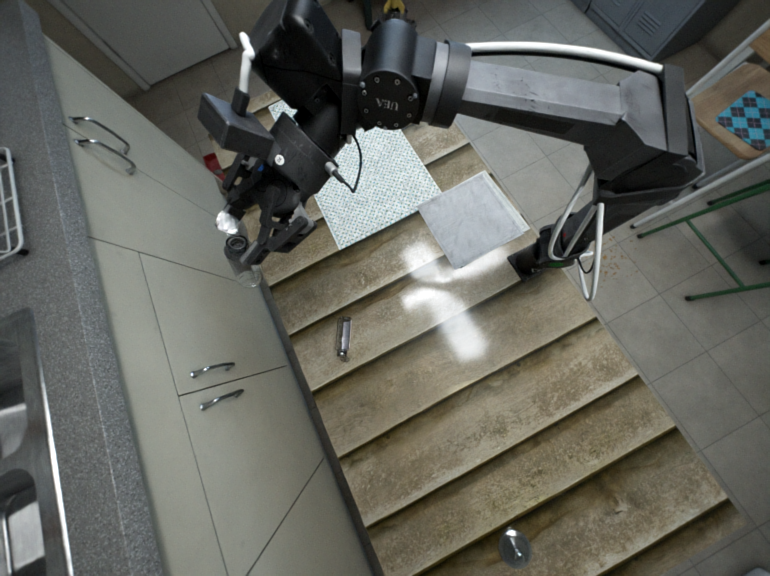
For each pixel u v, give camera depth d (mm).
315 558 741
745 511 1031
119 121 887
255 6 1708
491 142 1504
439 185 692
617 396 546
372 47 191
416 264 647
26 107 588
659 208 1338
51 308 465
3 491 496
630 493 506
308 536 758
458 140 719
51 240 499
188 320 736
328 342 620
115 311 556
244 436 718
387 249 662
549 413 549
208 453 595
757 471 1057
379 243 668
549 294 605
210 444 610
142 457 472
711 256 1263
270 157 234
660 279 1257
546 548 497
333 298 644
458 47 188
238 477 637
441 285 630
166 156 1059
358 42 200
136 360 547
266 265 678
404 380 587
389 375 592
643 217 1334
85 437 408
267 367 990
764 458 1065
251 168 292
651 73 222
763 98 938
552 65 1595
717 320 1196
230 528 557
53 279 479
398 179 702
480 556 502
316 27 178
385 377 591
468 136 1526
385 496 538
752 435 1086
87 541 374
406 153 718
